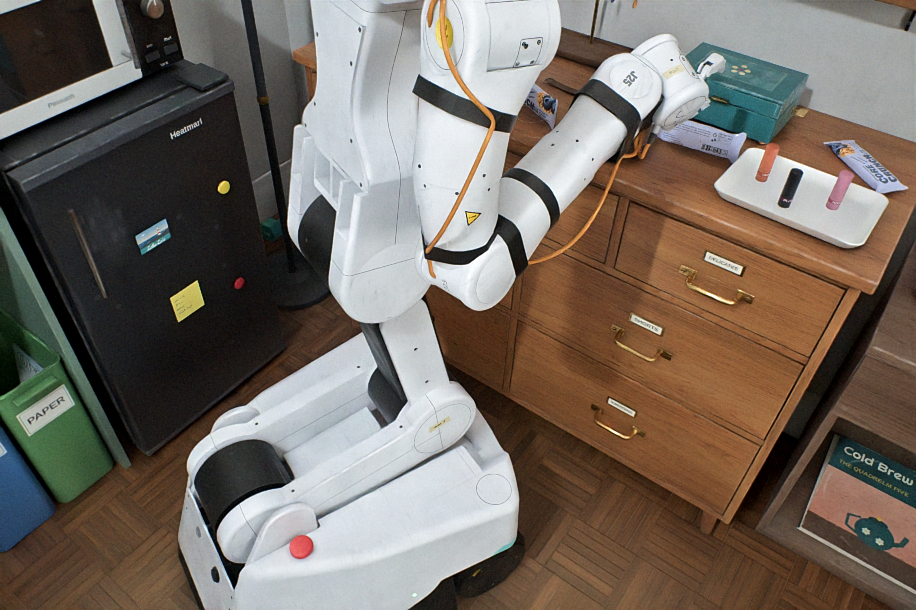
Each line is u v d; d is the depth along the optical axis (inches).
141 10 54.52
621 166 48.99
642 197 47.43
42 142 51.19
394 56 33.26
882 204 45.50
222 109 58.91
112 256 56.41
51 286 57.19
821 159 50.22
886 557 60.84
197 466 50.87
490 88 26.12
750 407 52.76
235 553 48.29
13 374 71.75
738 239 44.81
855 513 63.82
